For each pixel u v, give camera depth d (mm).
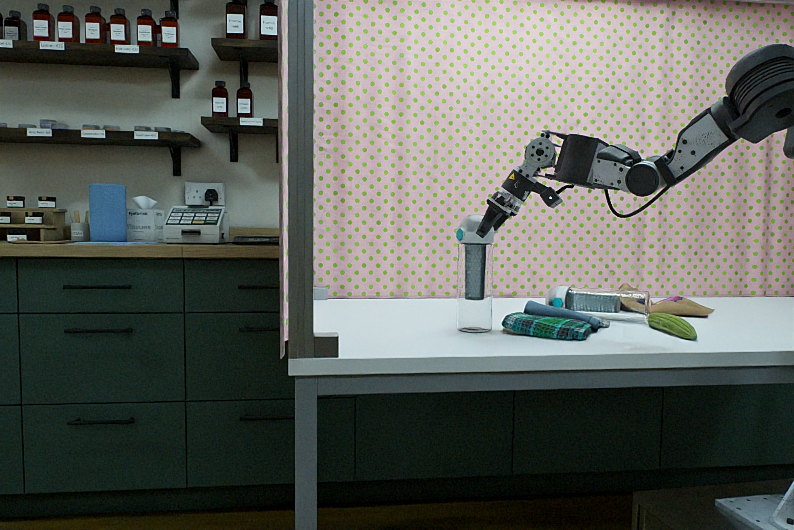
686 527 1001
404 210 1827
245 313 1974
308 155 945
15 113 2307
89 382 1931
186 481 1995
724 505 1062
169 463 1980
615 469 2172
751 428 2226
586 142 1109
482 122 1845
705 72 1927
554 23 1849
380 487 2142
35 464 1929
